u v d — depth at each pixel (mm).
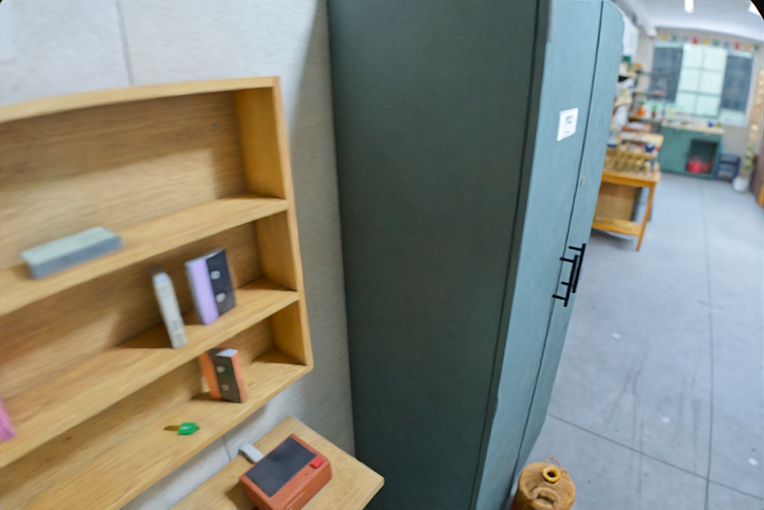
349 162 866
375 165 825
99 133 501
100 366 551
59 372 532
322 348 1038
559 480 1299
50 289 413
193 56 582
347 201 913
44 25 413
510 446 1188
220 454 844
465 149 690
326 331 1032
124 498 548
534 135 611
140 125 542
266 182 677
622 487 1570
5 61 390
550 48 563
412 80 702
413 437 1089
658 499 1499
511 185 663
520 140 626
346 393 1190
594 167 1109
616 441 1789
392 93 737
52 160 463
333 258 978
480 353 836
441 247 798
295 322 785
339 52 774
